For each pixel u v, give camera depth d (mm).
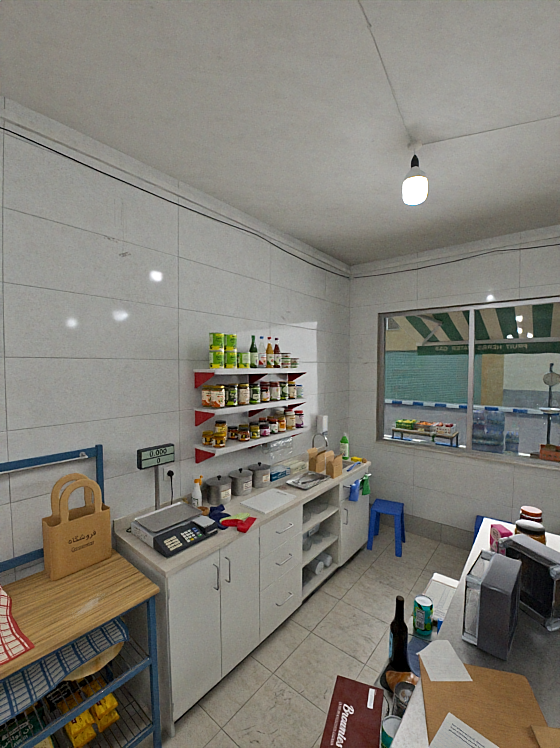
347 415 3928
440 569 2863
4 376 1413
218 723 1587
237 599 1812
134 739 1337
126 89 1352
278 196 2273
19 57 1179
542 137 1617
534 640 719
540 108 1427
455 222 2654
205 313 2260
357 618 2302
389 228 2796
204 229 2231
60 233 1562
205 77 1302
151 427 1969
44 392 1533
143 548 1635
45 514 1544
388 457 3652
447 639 732
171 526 1690
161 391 2017
